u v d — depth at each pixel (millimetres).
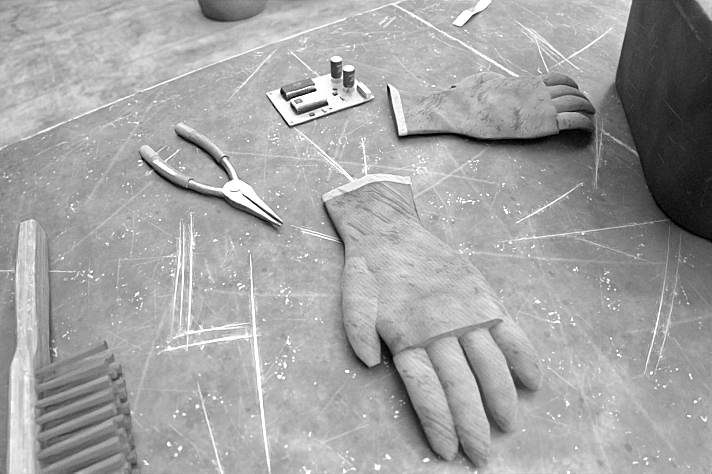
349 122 491
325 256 379
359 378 313
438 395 278
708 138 336
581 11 689
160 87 534
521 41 616
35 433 252
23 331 296
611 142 480
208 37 2382
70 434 264
